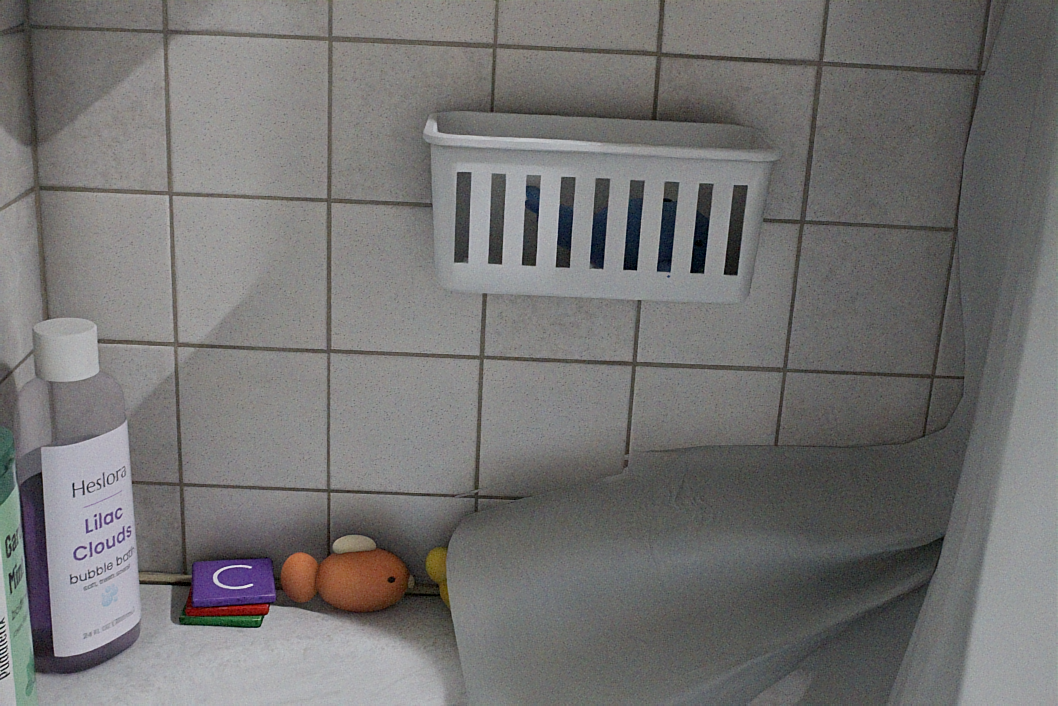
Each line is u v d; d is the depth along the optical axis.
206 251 0.924
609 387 0.963
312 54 0.882
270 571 0.977
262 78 0.886
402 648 0.936
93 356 0.830
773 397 0.968
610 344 0.952
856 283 0.940
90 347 0.826
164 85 0.887
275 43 0.879
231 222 0.918
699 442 0.978
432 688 0.928
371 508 0.991
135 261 0.926
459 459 0.979
